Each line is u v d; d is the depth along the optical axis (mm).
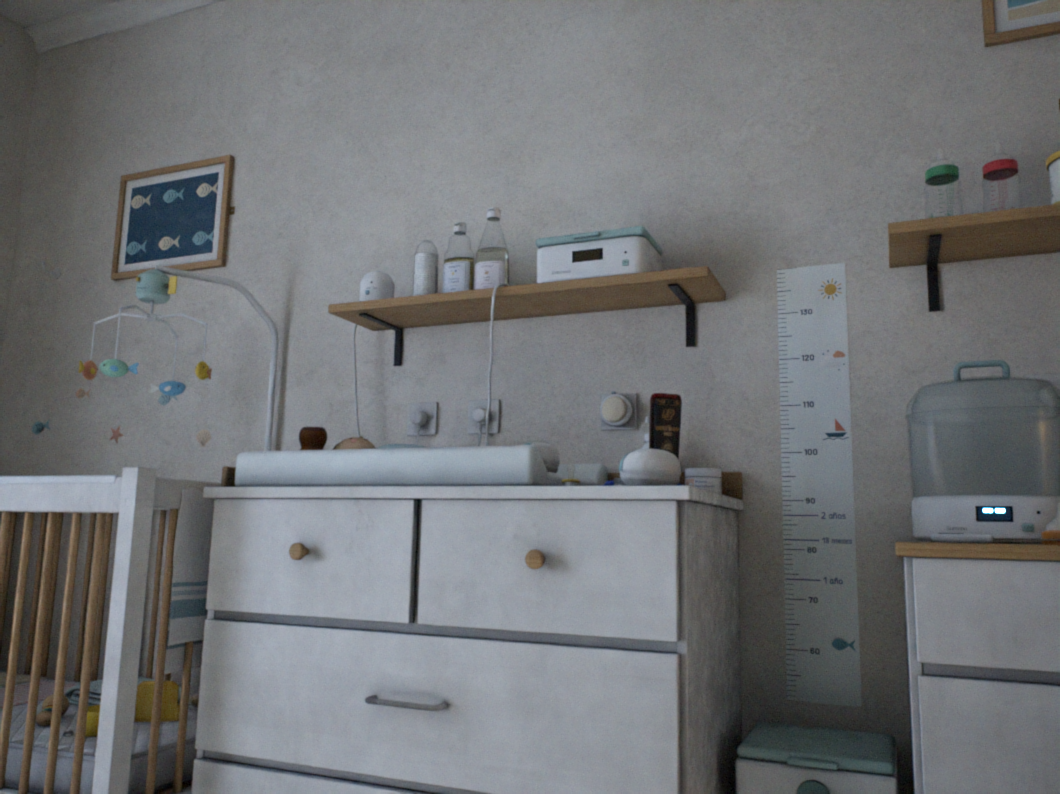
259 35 2567
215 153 2564
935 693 1233
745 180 1912
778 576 1757
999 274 1682
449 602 1467
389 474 1591
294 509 1623
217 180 2529
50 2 2777
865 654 1672
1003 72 1736
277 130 2481
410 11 2357
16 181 2873
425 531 1506
